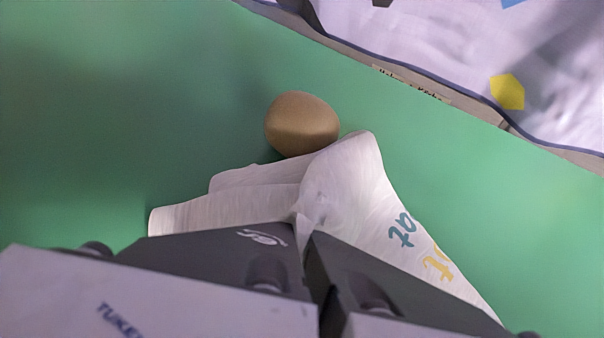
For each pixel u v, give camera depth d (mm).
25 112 265
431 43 291
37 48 306
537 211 241
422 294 74
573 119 250
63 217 220
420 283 82
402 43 302
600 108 239
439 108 291
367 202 168
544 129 264
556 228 234
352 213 140
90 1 349
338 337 56
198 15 345
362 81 305
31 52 303
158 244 68
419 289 77
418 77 418
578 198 249
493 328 64
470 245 224
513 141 275
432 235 226
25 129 256
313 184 137
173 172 243
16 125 258
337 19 318
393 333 51
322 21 329
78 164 242
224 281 57
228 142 260
